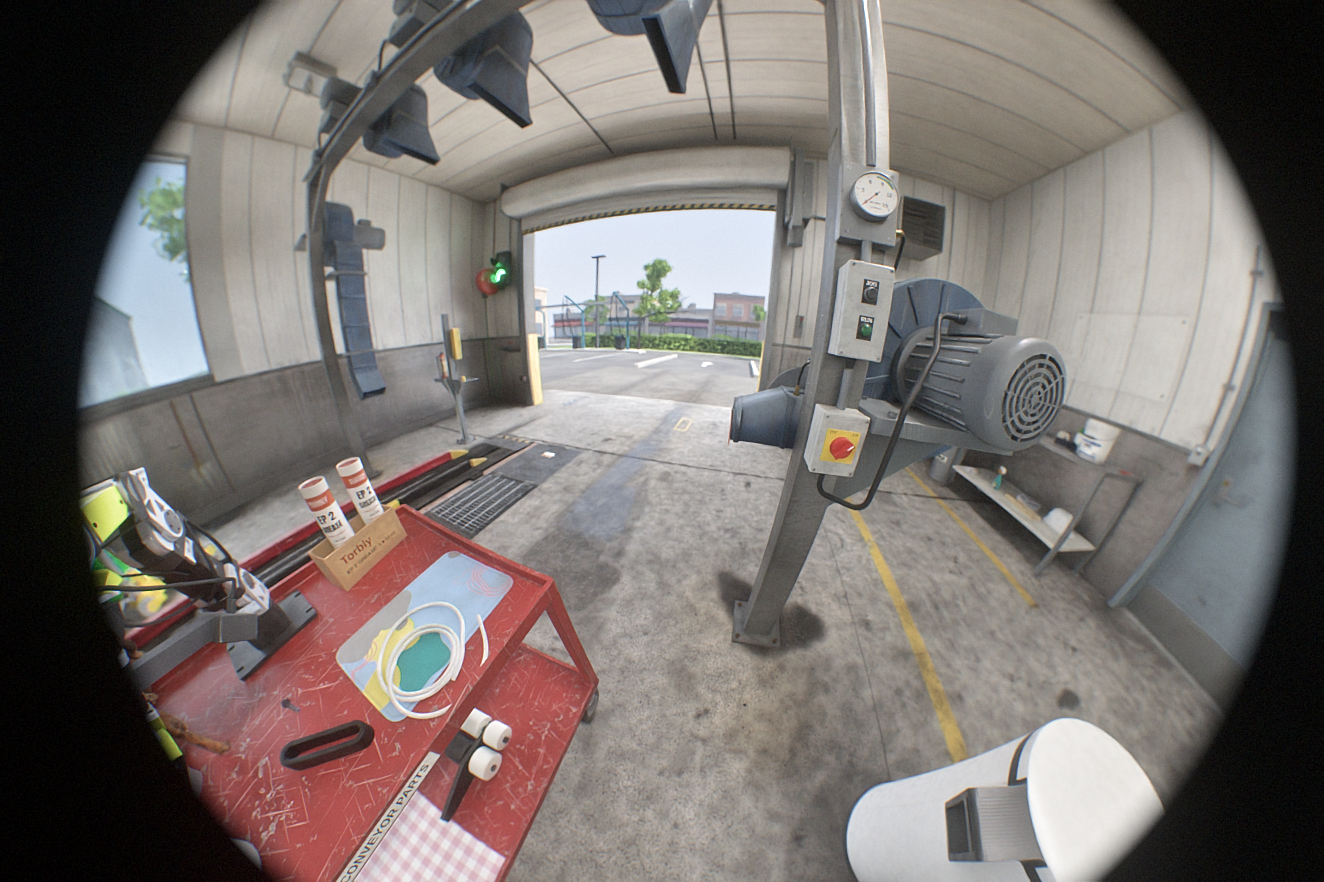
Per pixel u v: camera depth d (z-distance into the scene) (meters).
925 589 1.122
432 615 0.323
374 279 1.896
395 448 2.273
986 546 1.351
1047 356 0.264
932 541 1.484
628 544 1.501
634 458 2.568
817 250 2.517
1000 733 0.379
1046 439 1.174
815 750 0.539
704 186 2.379
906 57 0.647
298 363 1.310
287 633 0.160
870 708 0.637
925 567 1.273
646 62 1.073
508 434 2.916
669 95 1.434
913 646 0.836
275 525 0.847
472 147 1.695
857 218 0.403
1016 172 1.084
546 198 2.525
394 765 0.113
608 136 1.972
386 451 2.180
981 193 1.611
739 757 0.545
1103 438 0.705
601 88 1.304
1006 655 0.643
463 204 2.656
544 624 0.955
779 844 0.294
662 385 6.120
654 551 1.465
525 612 0.360
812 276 2.645
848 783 0.420
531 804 0.292
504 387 4.188
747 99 1.425
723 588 1.242
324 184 0.668
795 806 0.388
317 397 1.557
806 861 0.240
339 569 0.285
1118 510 0.665
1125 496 0.631
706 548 1.512
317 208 0.736
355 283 1.221
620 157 2.231
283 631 0.157
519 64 0.605
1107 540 0.715
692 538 1.588
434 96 0.907
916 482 2.307
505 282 3.229
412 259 2.275
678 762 0.532
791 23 0.664
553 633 0.924
